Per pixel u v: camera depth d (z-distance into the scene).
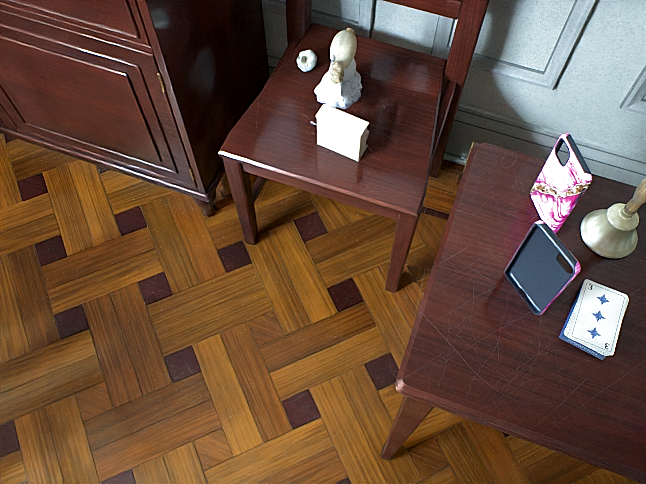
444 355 0.854
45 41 1.295
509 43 1.483
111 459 1.501
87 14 1.168
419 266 1.732
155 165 1.596
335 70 1.271
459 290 0.898
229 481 1.478
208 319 1.662
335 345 1.629
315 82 1.446
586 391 0.832
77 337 1.639
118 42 1.209
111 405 1.559
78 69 1.330
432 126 1.388
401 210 1.295
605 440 0.803
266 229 1.785
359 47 1.495
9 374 1.595
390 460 1.499
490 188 0.977
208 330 1.648
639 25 1.323
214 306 1.679
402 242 1.427
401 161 1.346
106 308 1.676
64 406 1.558
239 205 1.568
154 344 1.631
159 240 1.769
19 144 1.920
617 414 0.818
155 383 1.584
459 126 1.763
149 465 1.495
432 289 0.899
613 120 1.569
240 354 1.618
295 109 1.410
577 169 0.816
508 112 1.676
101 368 1.608
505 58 1.525
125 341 1.635
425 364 0.849
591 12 1.338
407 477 1.482
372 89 1.436
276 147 1.363
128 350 1.624
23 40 1.322
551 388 0.834
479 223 0.948
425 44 1.578
